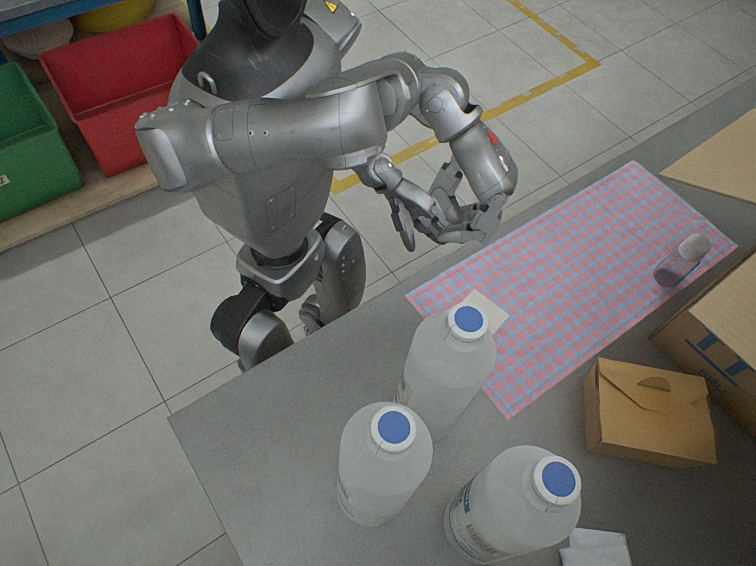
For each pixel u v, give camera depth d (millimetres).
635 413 633
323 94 450
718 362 678
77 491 1404
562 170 2082
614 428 622
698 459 609
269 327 899
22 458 1439
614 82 2369
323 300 1159
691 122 994
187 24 2126
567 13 2616
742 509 646
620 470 662
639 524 631
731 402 691
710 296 518
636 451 625
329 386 697
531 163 2092
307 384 697
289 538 604
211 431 660
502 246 825
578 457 667
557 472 408
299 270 894
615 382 649
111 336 1631
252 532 605
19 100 1725
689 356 711
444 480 645
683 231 859
